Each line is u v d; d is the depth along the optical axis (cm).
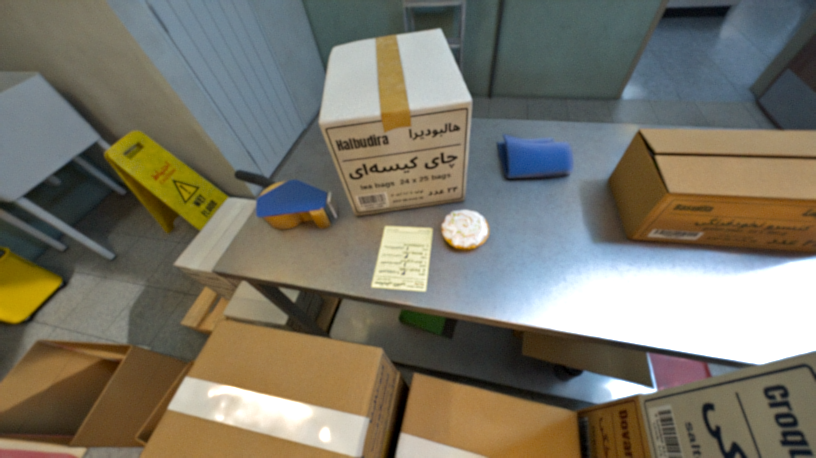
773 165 46.1
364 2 212.1
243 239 65.0
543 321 48.2
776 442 23.8
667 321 46.4
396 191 60.6
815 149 46.9
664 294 49.0
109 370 115.1
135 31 120.8
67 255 182.9
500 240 58.5
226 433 43.8
